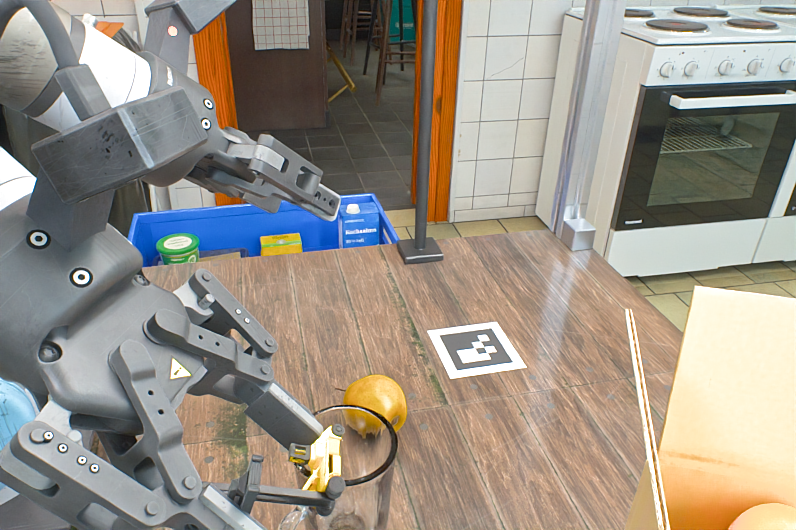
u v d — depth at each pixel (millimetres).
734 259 2244
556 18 2295
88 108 210
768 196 2127
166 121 218
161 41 387
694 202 2073
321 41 3498
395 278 889
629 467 593
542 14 2277
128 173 207
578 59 888
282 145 398
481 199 2616
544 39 2326
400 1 4724
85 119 212
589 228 958
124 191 1948
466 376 705
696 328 365
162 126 215
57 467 211
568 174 950
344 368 714
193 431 625
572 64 2231
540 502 557
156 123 213
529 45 2325
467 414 652
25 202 238
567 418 649
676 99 1830
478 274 902
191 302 314
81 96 209
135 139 202
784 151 2045
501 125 2465
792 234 2242
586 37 866
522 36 2302
